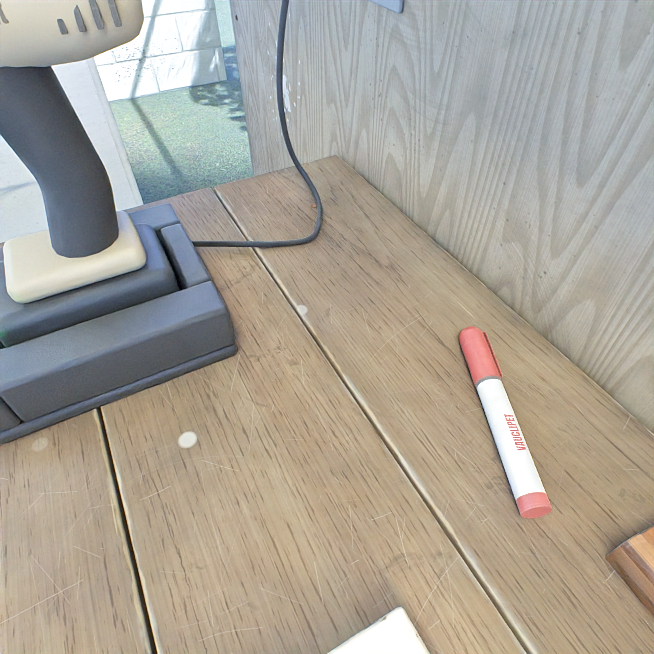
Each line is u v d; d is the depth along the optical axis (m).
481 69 0.332
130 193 0.841
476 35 0.326
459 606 0.237
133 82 2.863
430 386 0.331
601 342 0.322
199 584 0.246
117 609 0.239
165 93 2.957
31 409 0.292
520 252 0.360
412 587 0.244
